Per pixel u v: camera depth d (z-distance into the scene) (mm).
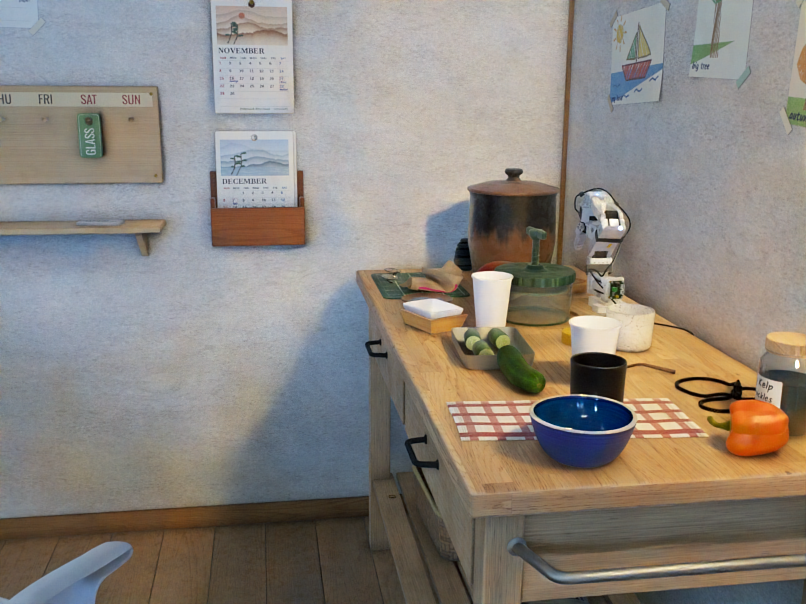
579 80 2575
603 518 1263
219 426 2747
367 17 2531
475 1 2566
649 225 2135
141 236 2469
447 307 1965
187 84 2500
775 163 1603
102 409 2680
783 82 1571
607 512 1261
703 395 1525
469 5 2566
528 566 1262
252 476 2802
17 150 2458
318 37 2524
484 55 2605
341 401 2788
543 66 2639
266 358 2720
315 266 2676
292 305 2693
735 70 1727
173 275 2618
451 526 1432
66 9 2409
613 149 2341
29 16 2398
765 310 1649
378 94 2586
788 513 1307
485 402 1489
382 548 2675
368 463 2851
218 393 2723
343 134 2597
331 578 2523
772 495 1235
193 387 2706
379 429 2584
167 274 2615
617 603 2004
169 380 2690
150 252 2593
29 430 2661
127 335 2639
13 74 2427
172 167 2547
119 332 2634
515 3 2584
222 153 2546
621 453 1295
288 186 2585
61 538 2733
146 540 2725
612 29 2324
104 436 2700
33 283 2564
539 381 1514
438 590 2051
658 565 1179
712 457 1284
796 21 1528
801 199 1529
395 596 2436
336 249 2673
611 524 1267
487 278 1956
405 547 2240
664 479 1211
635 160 2205
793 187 1551
